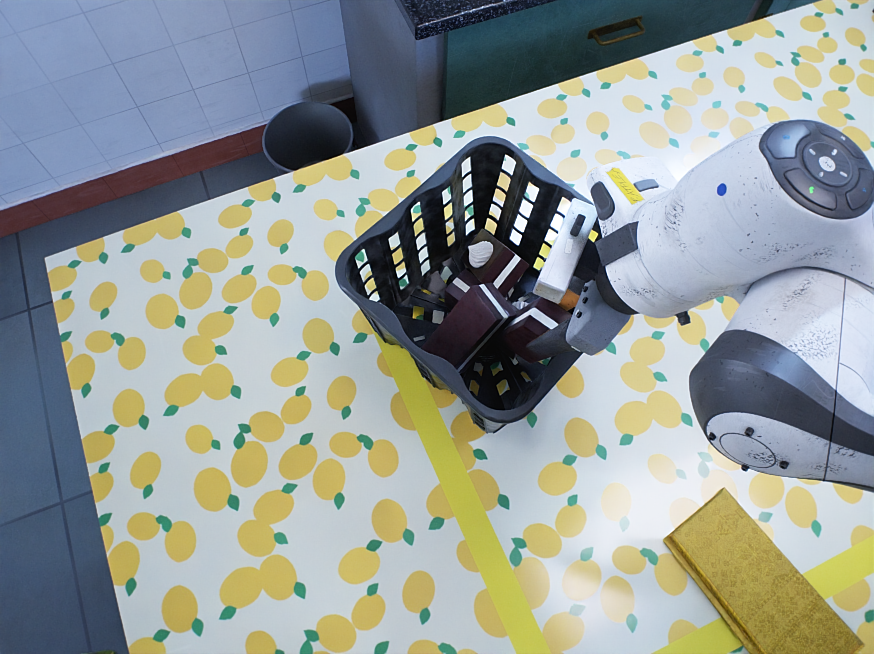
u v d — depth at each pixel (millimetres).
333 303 902
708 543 767
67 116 1600
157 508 791
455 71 1170
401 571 764
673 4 1232
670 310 490
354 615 745
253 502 795
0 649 1423
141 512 789
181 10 1474
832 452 355
